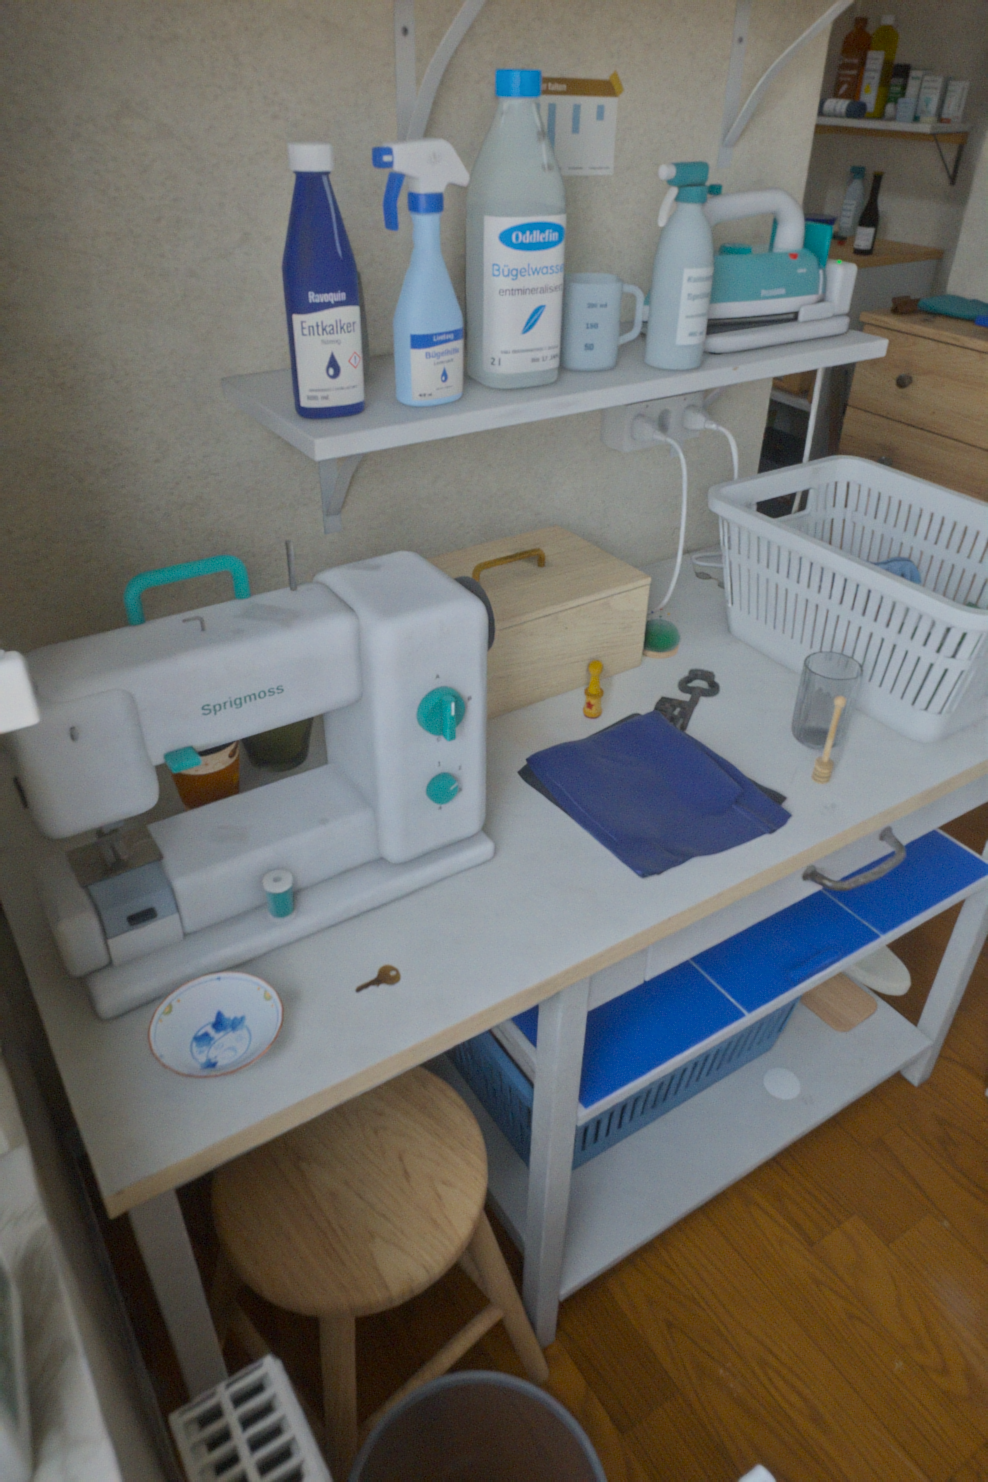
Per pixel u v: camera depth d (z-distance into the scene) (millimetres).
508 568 1281
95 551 1137
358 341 975
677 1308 1391
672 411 1438
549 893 976
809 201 3555
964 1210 1516
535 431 1390
